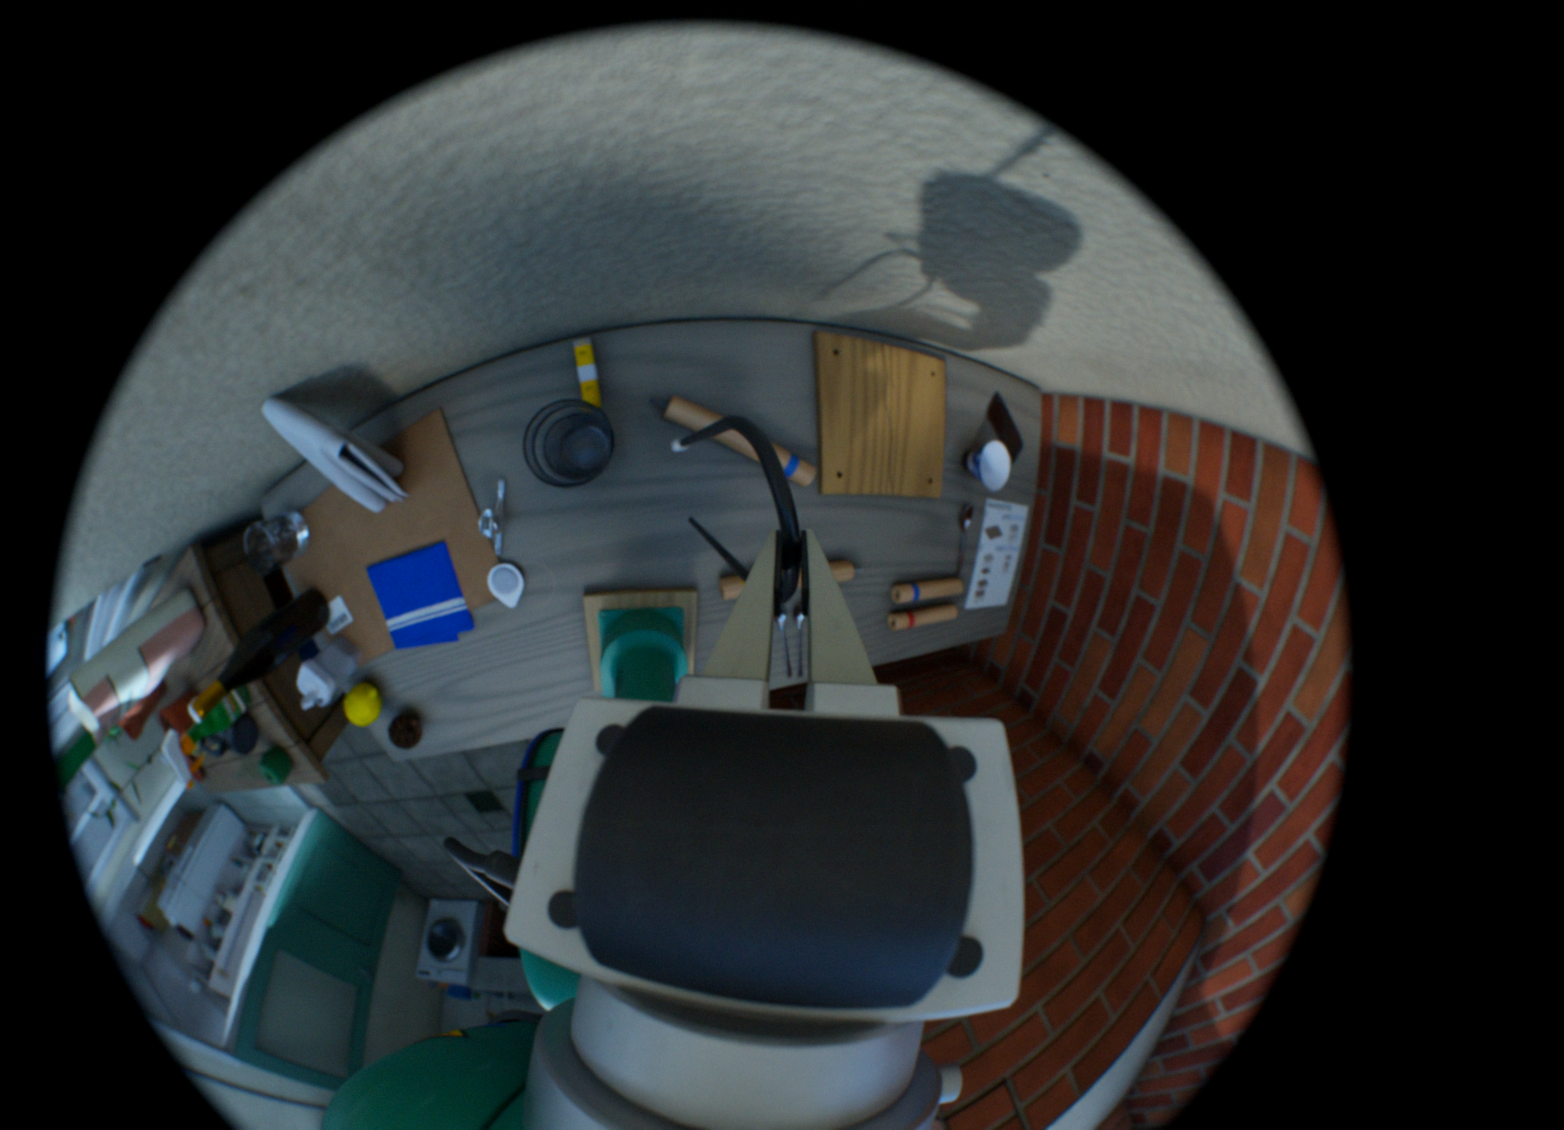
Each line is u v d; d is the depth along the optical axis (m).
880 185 0.064
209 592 0.213
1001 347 0.277
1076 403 0.339
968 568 0.602
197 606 0.202
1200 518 0.169
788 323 0.334
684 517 0.476
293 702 0.431
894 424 0.421
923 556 0.571
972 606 0.659
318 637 0.426
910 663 0.967
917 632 0.668
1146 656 0.355
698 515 0.478
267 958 0.633
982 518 0.542
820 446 0.437
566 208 0.089
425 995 1.840
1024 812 0.503
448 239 0.077
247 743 0.322
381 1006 1.324
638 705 0.063
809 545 0.111
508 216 0.079
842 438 0.429
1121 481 0.318
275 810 1.570
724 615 0.573
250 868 1.267
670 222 0.124
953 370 0.376
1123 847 0.341
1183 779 0.255
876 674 0.950
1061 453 0.437
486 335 0.238
